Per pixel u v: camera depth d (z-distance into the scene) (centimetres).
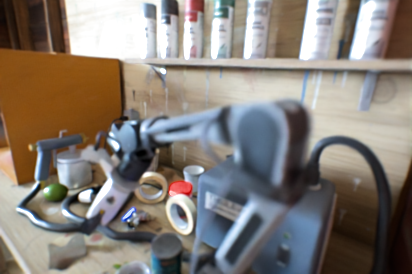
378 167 41.8
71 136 79.8
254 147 21.2
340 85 57.0
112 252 54.0
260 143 20.7
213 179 51.6
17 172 79.8
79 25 123.9
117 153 45.7
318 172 48.7
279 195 20.7
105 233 56.6
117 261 51.5
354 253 57.6
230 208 49.0
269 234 24.8
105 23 109.6
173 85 91.1
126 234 56.7
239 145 22.4
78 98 92.6
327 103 59.5
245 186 22.0
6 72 72.1
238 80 73.5
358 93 55.1
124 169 43.6
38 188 73.7
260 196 21.4
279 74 65.4
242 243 26.9
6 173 88.6
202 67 80.9
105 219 44.4
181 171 98.6
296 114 21.9
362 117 55.6
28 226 61.1
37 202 71.9
